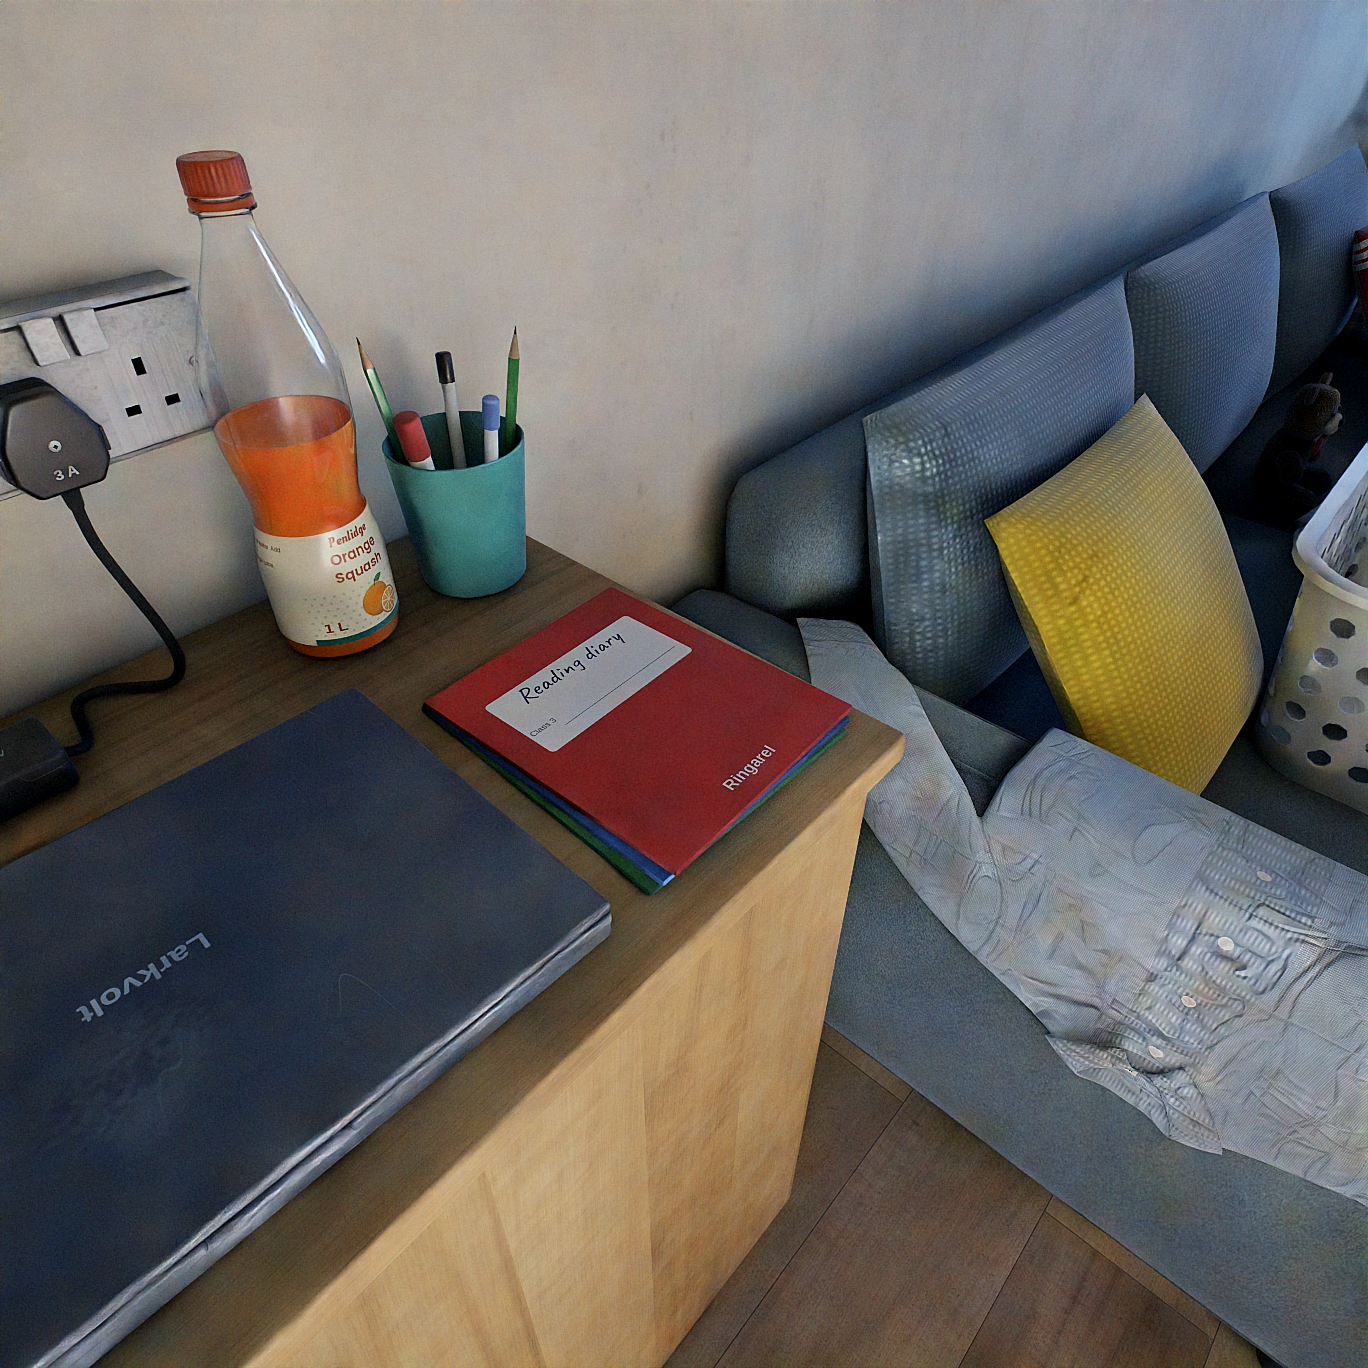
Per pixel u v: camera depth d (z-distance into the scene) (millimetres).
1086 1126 934
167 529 590
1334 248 1673
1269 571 1361
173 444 571
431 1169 356
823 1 827
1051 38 1154
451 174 631
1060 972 809
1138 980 754
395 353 658
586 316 778
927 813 829
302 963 395
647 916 447
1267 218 1492
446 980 389
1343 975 643
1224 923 684
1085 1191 977
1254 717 1106
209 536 613
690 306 869
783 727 534
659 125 748
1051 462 972
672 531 1002
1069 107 1270
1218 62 1618
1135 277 1221
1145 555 885
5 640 547
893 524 900
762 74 810
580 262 748
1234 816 753
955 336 1311
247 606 657
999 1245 1054
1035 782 771
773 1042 662
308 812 463
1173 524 933
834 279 1026
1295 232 1603
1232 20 1583
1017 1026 929
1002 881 805
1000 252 1303
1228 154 1881
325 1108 347
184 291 506
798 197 919
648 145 749
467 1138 365
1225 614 952
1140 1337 986
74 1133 340
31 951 400
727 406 979
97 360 489
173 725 553
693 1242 740
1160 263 1256
